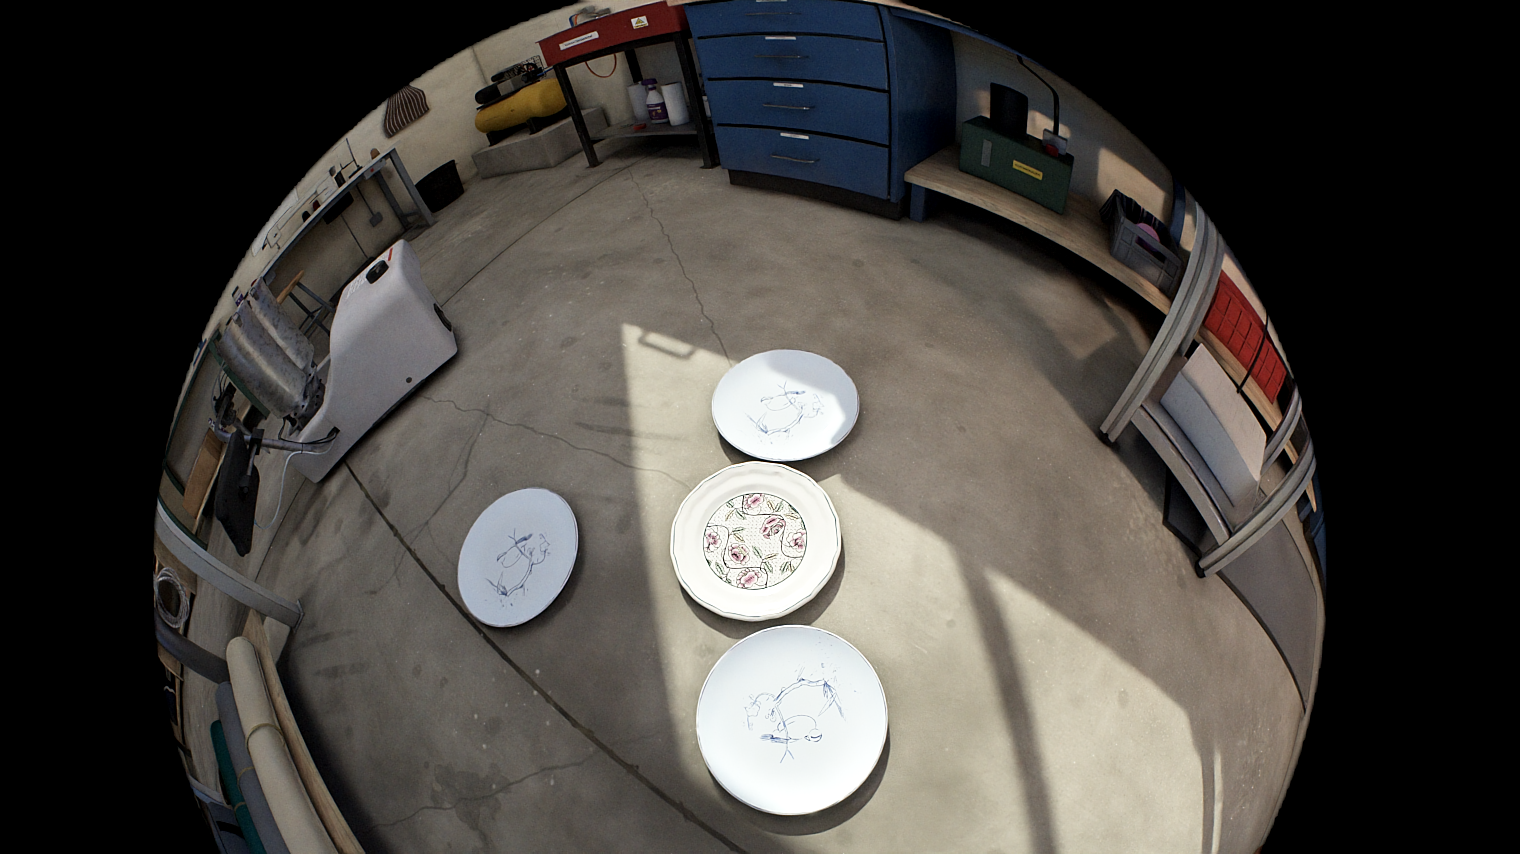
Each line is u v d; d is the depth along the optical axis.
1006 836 0.563
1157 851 0.476
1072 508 0.720
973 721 0.634
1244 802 0.418
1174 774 0.521
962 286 0.942
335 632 0.846
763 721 0.671
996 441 0.784
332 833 0.514
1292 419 0.299
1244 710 0.504
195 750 0.829
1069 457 0.754
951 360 0.860
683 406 0.893
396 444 1.015
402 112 0.951
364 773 0.718
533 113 1.349
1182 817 0.482
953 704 0.647
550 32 0.847
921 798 0.607
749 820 0.631
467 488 0.909
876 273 0.980
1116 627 0.637
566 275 1.147
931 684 0.662
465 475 0.923
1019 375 0.831
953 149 1.004
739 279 1.020
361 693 0.781
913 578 0.721
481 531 0.843
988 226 1.045
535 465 0.897
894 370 0.864
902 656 0.683
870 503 0.773
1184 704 0.559
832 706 0.666
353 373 0.871
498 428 0.955
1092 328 0.865
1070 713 0.608
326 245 1.391
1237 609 0.581
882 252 1.012
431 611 0.819
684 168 1.359
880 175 0.914
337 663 0.816
